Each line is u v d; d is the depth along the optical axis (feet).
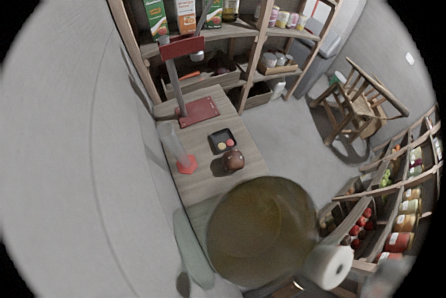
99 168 0.407
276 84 3.586
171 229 0.875
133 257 0.357
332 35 1.980
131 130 0.879
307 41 2.540
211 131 1.868
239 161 1.496
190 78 2.712
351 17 1.592
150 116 1.708
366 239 1.447
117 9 0.673
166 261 0.558
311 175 3.491
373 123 3.079
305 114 4.160
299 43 2.796
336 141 3.868
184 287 0.534
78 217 0.223
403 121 1.701
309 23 2.234
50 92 0.190
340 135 3.956
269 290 2.157
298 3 1.661
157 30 1.304
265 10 1.235
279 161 3.621
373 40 1.545
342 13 1.819
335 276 0.173
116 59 0.838
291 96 4.390
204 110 1.943
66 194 0.212
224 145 1.773
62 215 0.172
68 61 0.260
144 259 0.409
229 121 1.921
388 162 1.887
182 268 0.673
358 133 3.251
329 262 0.196
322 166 3.576
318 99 3.743
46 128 0.180
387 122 2.645
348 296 0.579
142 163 0.888
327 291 1.114
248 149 1.794
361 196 2.038
